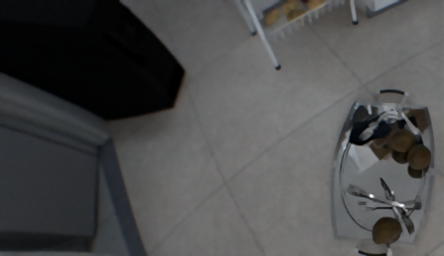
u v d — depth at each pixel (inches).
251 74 49.54
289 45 51.12
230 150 45.73
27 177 35.18
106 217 42.34
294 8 45.82
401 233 42.44
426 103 47.88
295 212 43.33
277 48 51.01
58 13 30.05
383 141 46.12
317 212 43.38
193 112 47.75
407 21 52.50
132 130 47.13
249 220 42.92
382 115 46.14
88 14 30.17
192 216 42.86
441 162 45.43
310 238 42.44
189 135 46.54
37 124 38.59
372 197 43.15
